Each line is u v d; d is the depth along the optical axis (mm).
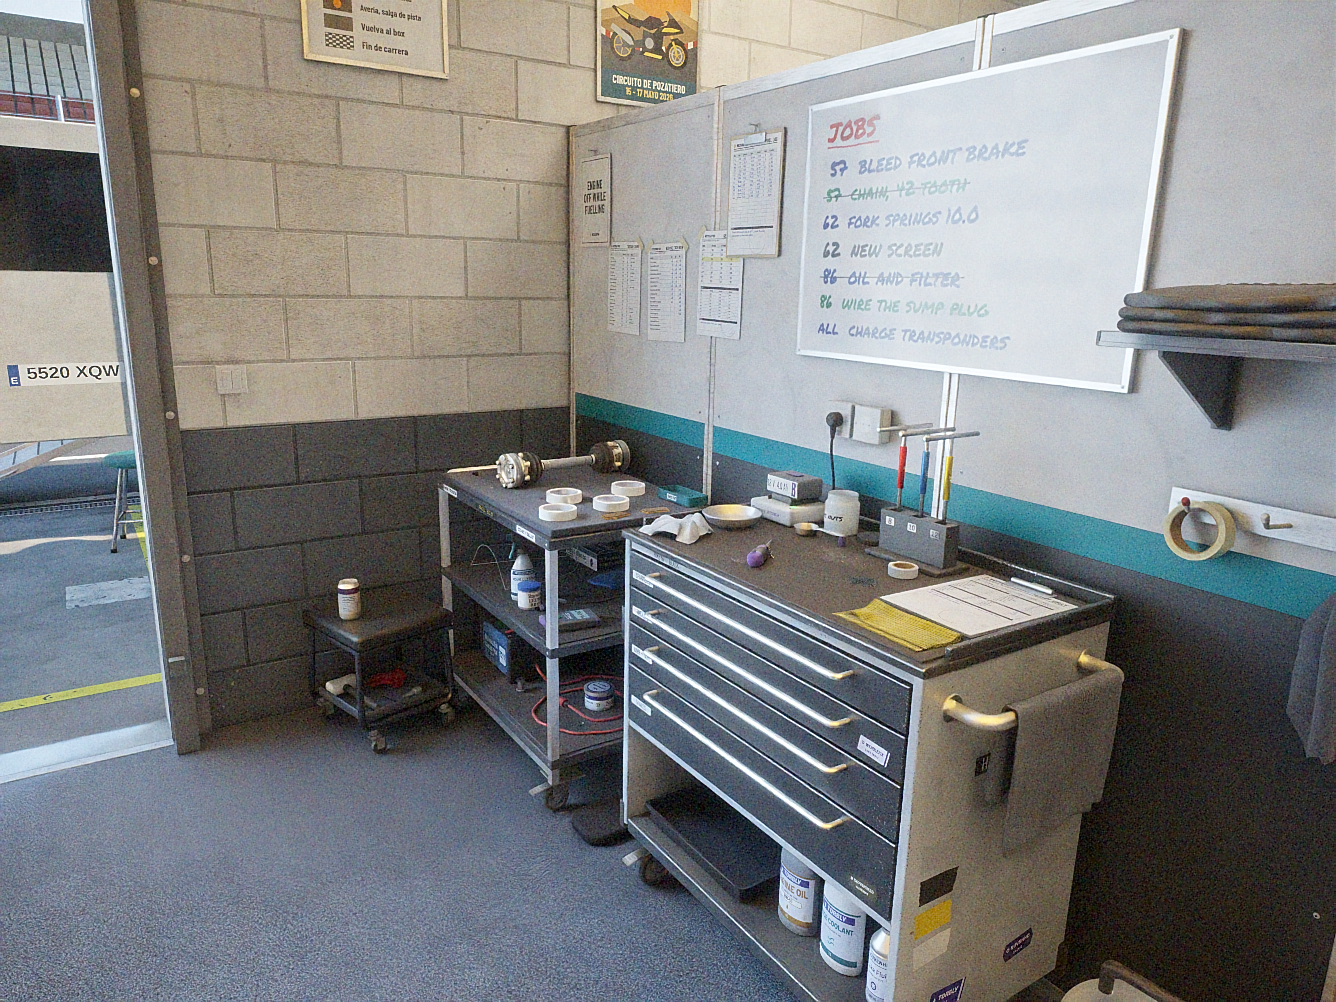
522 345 3326
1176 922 1682
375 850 2402
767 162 2371
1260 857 1544
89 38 2455
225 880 2271
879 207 2062
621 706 2827
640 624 2105
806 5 3694
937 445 2023
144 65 2531
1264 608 1494
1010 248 1793
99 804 2579
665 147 2766
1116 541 1696
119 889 2229
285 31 2702
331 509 3071
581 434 3436
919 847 1482
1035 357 1774
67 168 4667
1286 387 1430
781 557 1917
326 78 2788
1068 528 1776
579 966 2014
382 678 3109
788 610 1638
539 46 3128
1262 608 1497
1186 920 1666
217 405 2812
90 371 4907
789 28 3677
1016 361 1811
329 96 2806
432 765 2824
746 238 2476
